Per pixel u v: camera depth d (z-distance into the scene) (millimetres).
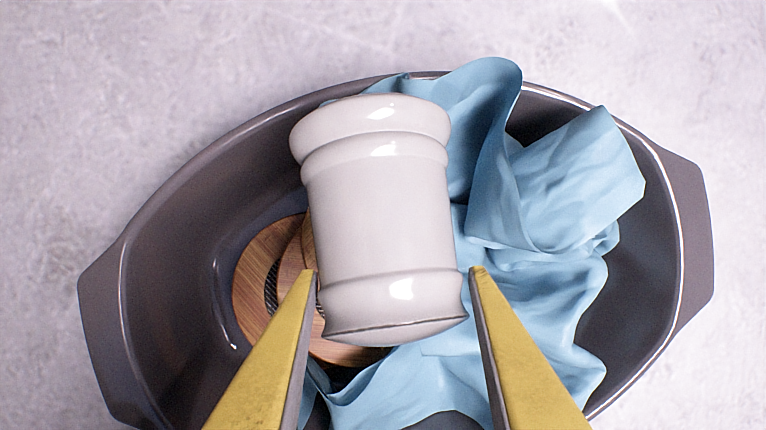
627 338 291
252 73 316
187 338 290
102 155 311
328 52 319
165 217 254
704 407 366
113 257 241
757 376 369
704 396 365
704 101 347
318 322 290
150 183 315
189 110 314
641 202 287
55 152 307
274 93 318
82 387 320
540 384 125
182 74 312
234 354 318
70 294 315
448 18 325
